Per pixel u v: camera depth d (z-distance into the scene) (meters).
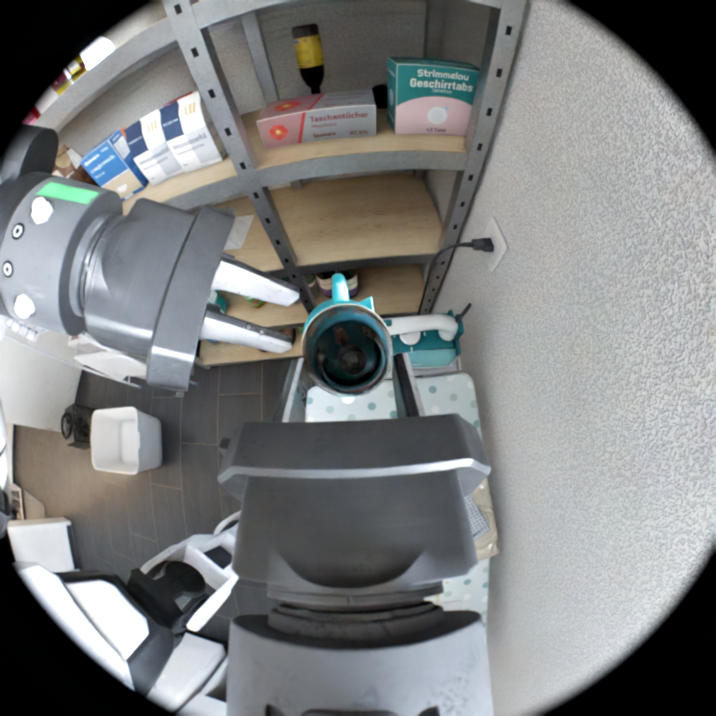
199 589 0.333
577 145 0.181
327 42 0.363
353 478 0.087
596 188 0.181
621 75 0.074
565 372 0.299
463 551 0.063
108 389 1.533
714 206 0.055
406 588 0.054
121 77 0.260
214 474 1.318
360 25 0.321
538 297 0.349
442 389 0.545
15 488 1.082
